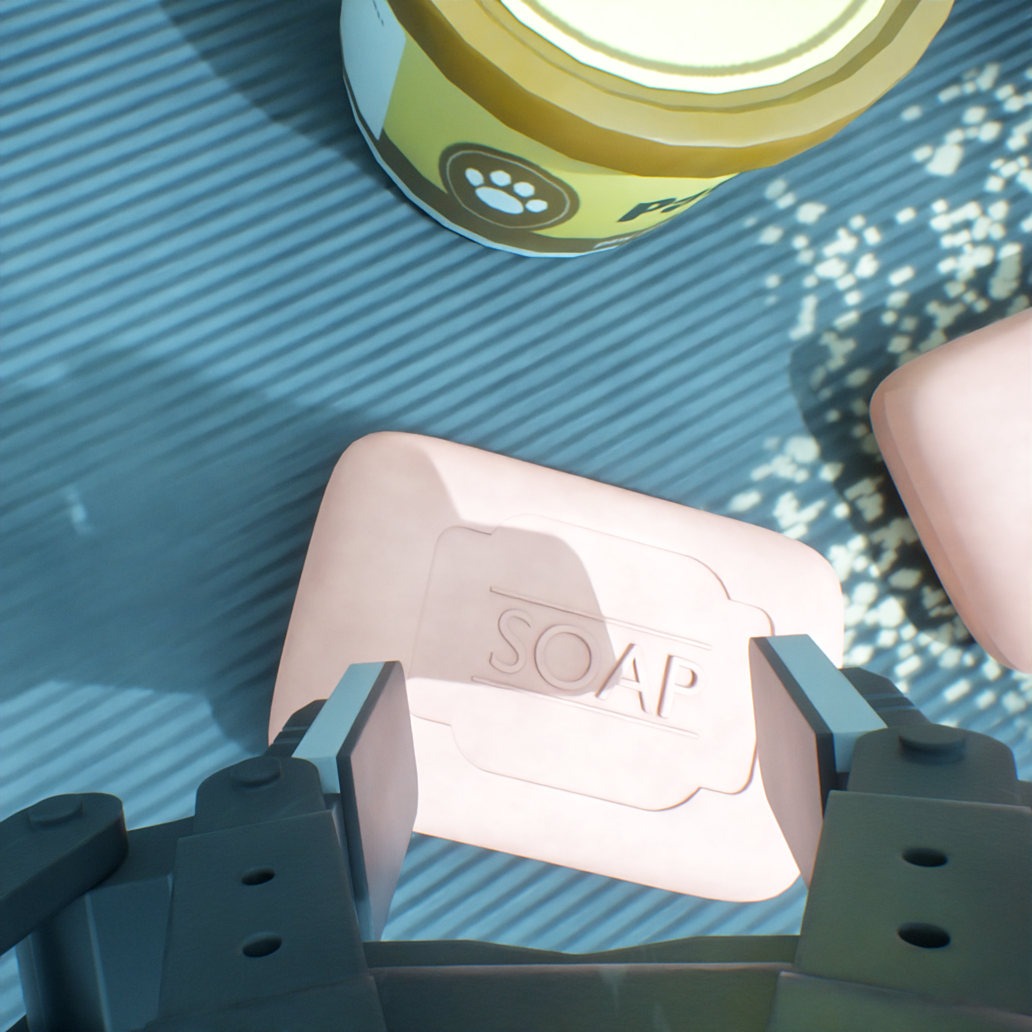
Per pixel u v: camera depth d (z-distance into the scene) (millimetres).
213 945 66
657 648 167
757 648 130
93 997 98
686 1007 64
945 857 66
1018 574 184
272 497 186
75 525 179
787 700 114
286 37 200
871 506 208
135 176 190
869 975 55
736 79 148
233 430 187
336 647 158
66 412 182
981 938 57
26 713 173
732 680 168
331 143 199
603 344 203
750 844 166
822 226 216
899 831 69
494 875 183
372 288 196
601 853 163
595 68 145
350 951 63
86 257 186
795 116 147
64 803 101
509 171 168
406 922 179
